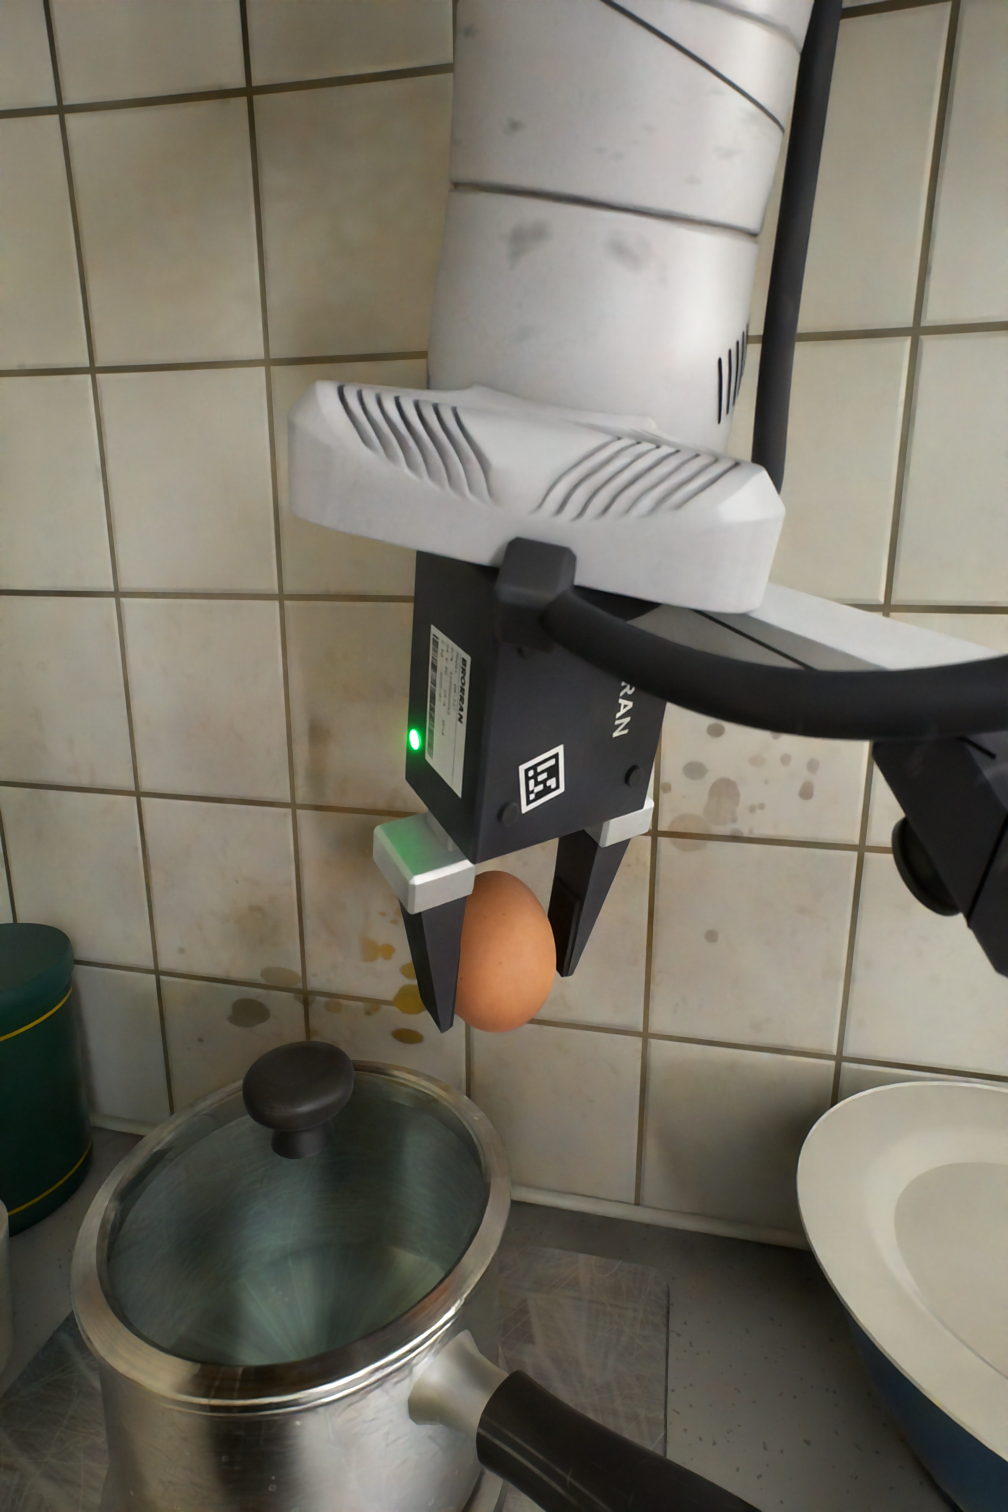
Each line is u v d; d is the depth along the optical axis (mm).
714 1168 431
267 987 468
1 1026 408
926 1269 301
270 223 374
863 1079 403
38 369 414
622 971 418
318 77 356
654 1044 423
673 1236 432
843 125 319
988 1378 251
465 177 157
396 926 441
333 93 356
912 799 118
